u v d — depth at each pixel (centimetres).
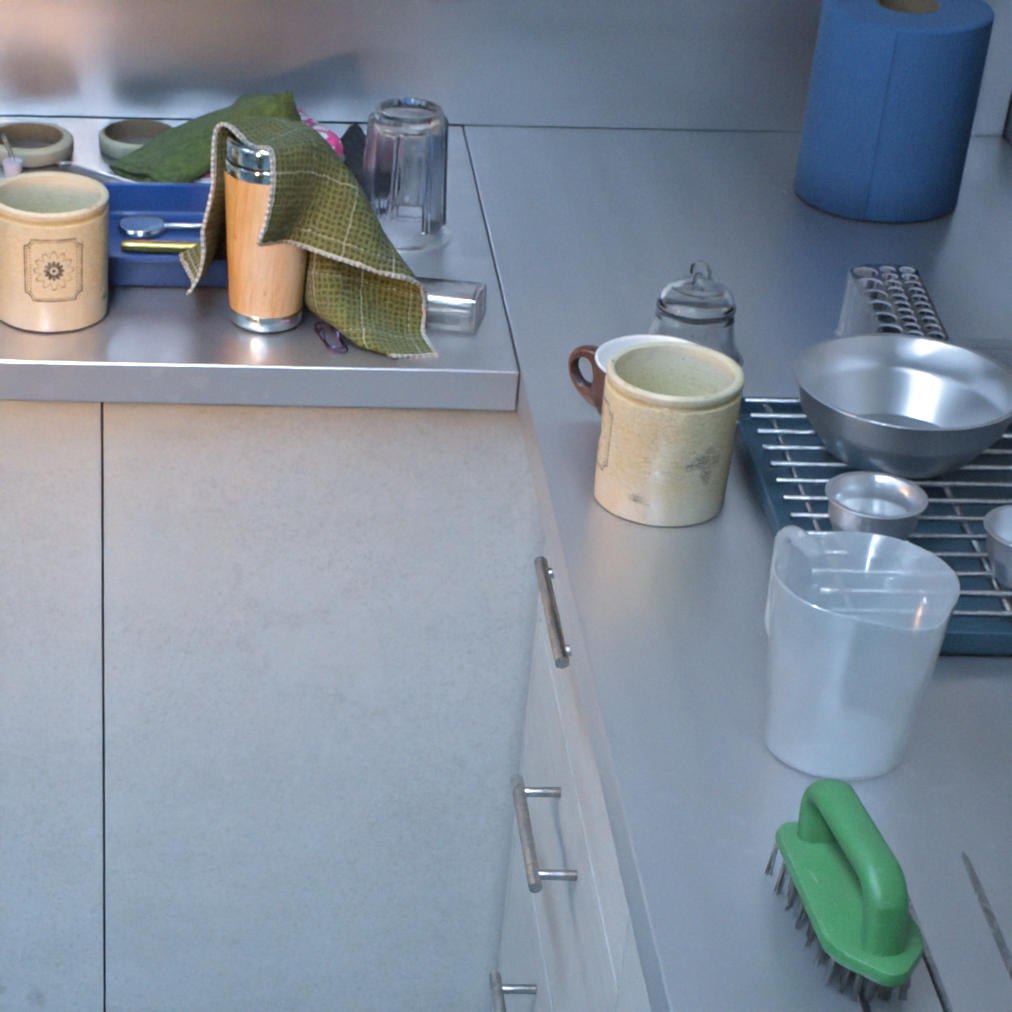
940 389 211.5
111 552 241.8
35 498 238.5
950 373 211.1
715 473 200.4
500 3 271.0
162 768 256.2
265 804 258.7
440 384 226.6
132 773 256.6
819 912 153.6
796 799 170.1
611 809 173.3
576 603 191.5
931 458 199.6
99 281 230.3
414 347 228.8
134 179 260.9
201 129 258.0
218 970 271.3
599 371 211.1
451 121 278.6
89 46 273.9
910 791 171.2
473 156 270.8
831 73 252.6
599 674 183.0
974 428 197.5
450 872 263.6
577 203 260.0
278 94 257.5
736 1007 151.5
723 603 191.9
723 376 202.3
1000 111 277.7
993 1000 152.6
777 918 159.0
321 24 272.4
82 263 227.5
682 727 177.3
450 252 248.5
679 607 191.3
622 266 246.4
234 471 236.8
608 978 199.7
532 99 277.1
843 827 153.2
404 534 240.6
